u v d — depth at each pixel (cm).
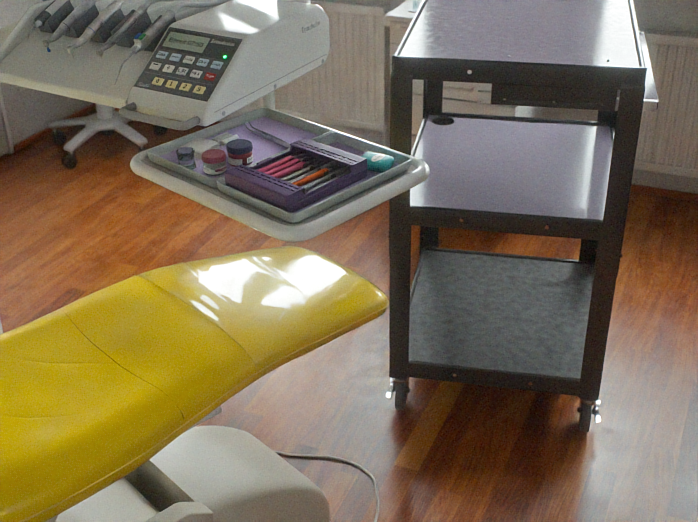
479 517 236.6
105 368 179.6
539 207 236.3
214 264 212.7
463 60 215.2
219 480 206.9
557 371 256.3
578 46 224.1
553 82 213.3
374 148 165.4
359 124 423.2
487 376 256.7
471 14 249.3
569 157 262.6
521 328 274.5
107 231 372.8
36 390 175.1
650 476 248.3
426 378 261.2
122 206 391.9
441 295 290.7
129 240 366.1
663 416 269.4
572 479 247.8
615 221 226.3
